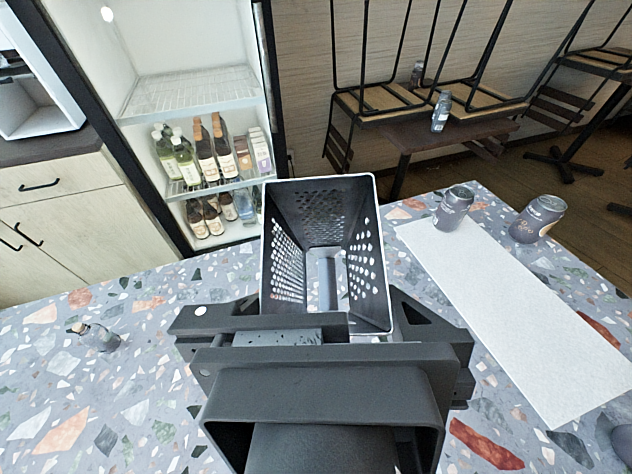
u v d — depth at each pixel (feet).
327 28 4.204
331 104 4.632
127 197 3.596
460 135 3.667
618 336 1.589
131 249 4.290
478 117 3.798
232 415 0.283
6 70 2.807
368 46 4.578
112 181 3.372
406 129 3.858
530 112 6.068
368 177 0.580
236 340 0.367
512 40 5.280
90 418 1.429
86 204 3.497
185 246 4.017
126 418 1.421
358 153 6.244
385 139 6.173
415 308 0.463
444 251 2.073
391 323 0.470
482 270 1.938
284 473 0.242
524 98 3.904
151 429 1.382
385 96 4.370
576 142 6.453
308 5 3.919
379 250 0.541
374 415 0.262
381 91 4.527
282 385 0.304
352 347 0.321
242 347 0.346
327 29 4.214
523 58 5.658
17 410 1.471
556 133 7.851
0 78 2.641
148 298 1.920
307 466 0.242
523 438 1.288
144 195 3.188
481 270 1.939
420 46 4.837
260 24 2.150
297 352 0.326
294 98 4.862
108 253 4.212
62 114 3.416
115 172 3.305
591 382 1.425
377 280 0.566
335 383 0.297
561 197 6.200
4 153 2.922
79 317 1.842
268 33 2.370
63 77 2.183
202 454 1.303
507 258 2.000
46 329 1.793
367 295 0.674
